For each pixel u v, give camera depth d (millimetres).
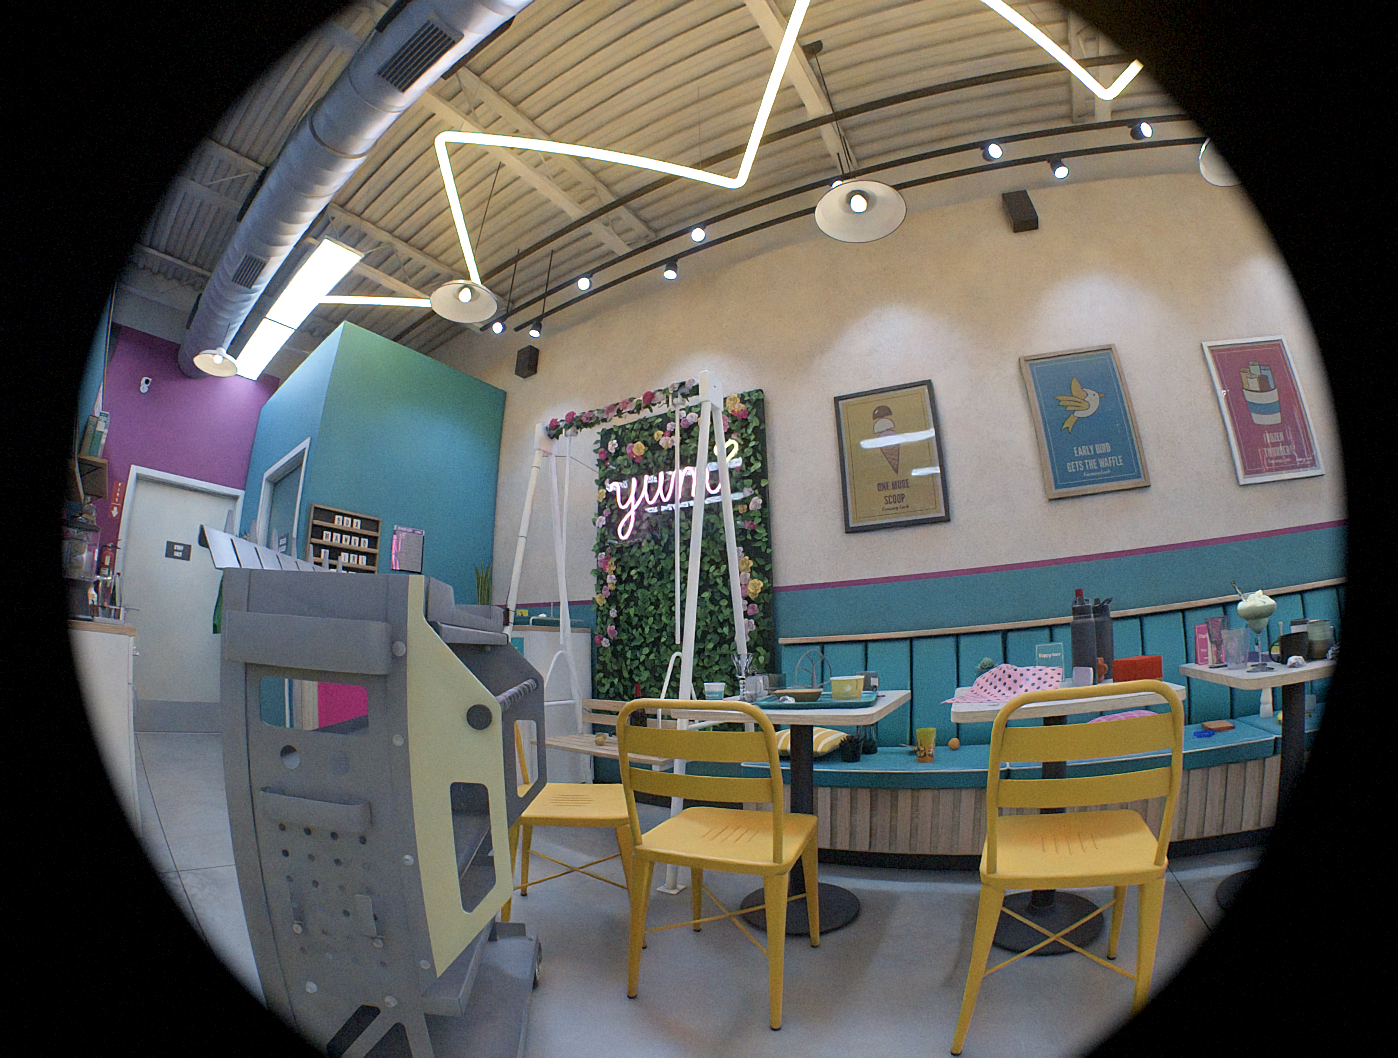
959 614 2299
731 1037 888
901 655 2317
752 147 1985
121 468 2666
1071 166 2195
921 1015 884
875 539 2557
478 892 990
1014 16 1151
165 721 2826
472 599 3705
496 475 4029
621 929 1432
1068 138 2205
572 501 3583
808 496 2765
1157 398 1920
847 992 1034
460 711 645
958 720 1174
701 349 3256
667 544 3103
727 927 1453
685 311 3375
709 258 3357
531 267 3912
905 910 1447
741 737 1070
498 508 3976
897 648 2335
